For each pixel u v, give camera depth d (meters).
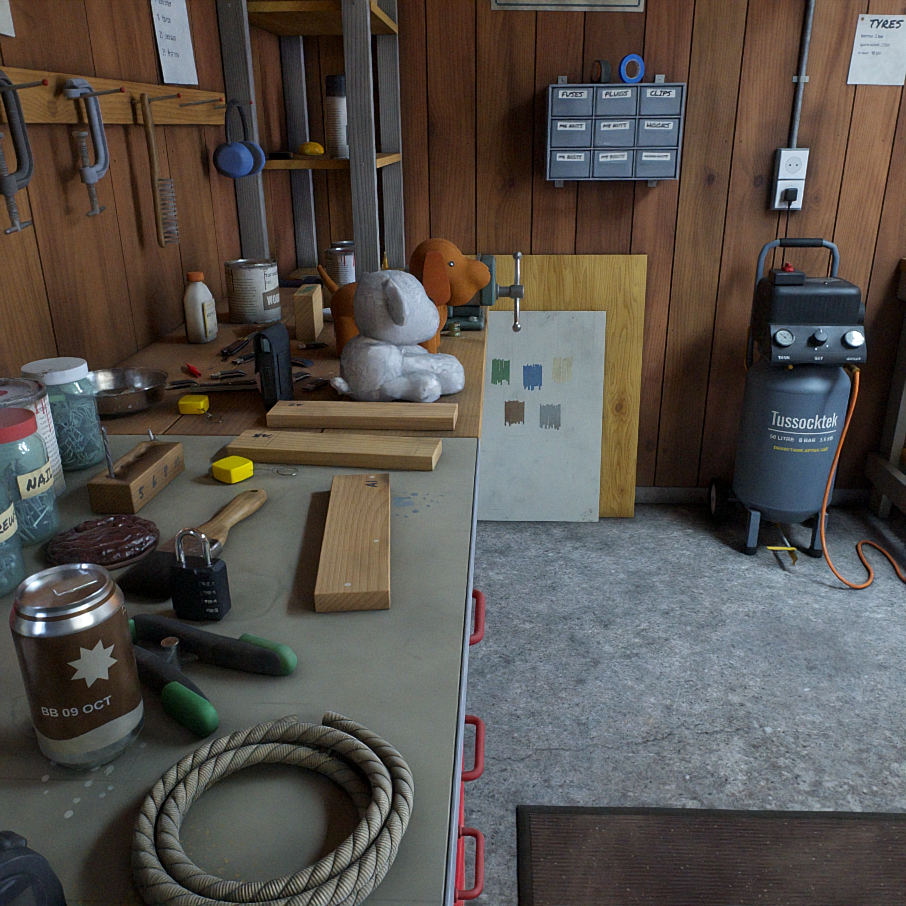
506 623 2.377
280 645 0.629
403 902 0.445
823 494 2.638
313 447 1.029
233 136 2.091
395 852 0.467
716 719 1.985
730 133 2.641
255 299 1.752
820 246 2.633
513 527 2.946
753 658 2.210
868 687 2.092
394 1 2.498
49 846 0.483
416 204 2.766
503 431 2.926
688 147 2.662
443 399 1.269
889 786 1.779
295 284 2.362
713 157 2.669
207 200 1.941
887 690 2.081
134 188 1.553
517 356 2.868
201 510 0.907
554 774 1.821
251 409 1.232
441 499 0.928
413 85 2.634
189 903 0.419
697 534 2.883
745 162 2.670
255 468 0.991
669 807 1.730
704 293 2.828
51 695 0.508
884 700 2.045
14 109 1.080
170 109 1.665
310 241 2.770
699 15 2.524
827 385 2.498
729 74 2.579
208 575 0.682
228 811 0.506
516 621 2.386
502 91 2.628
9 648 0.668
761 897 1.520
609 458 2.958
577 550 2.782
